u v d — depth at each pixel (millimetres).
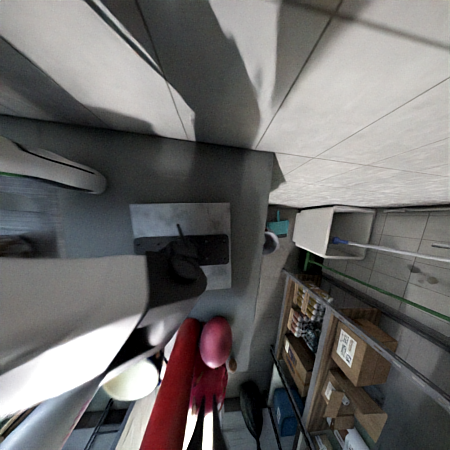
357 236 873
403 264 668
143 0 73
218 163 218
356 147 194
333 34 80
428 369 576
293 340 1136
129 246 224
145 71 110
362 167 258
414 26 75
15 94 143
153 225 207
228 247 217
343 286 971
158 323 79
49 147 189
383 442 705
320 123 153
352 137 173
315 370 789
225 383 220
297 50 89
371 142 180
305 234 971
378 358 595
